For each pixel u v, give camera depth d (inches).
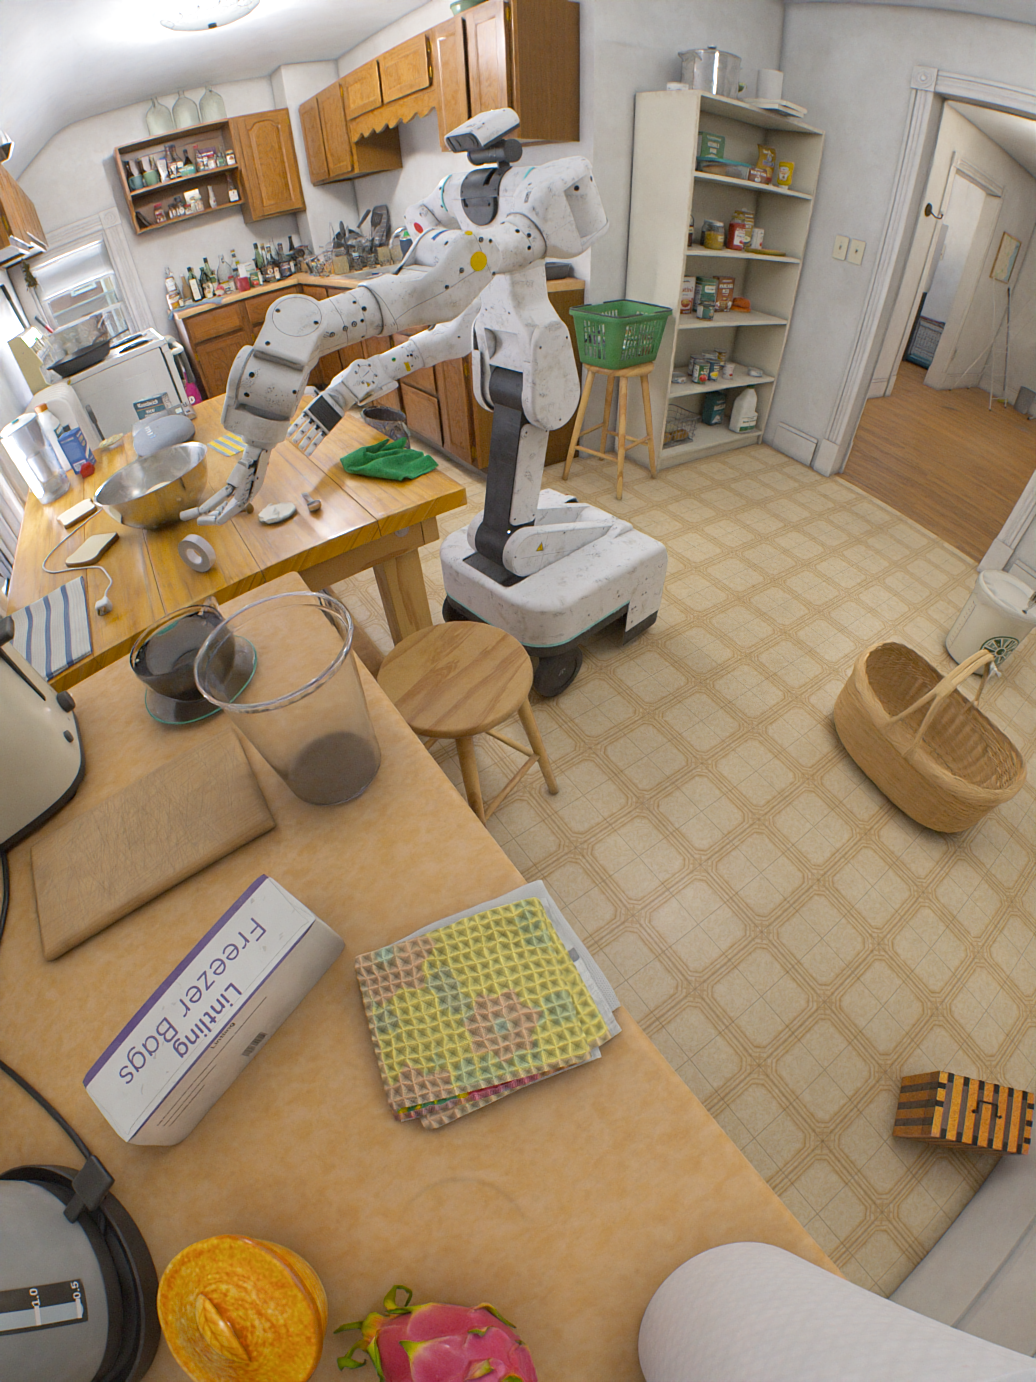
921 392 151.10
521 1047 12.83
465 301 25.40
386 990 13.67
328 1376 8.80
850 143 51.44
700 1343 6.86
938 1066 41.79
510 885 15.97
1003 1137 32.72
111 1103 10.33
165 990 11.93
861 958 48.32
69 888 15.44
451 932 14.28
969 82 29.23
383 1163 11.88
